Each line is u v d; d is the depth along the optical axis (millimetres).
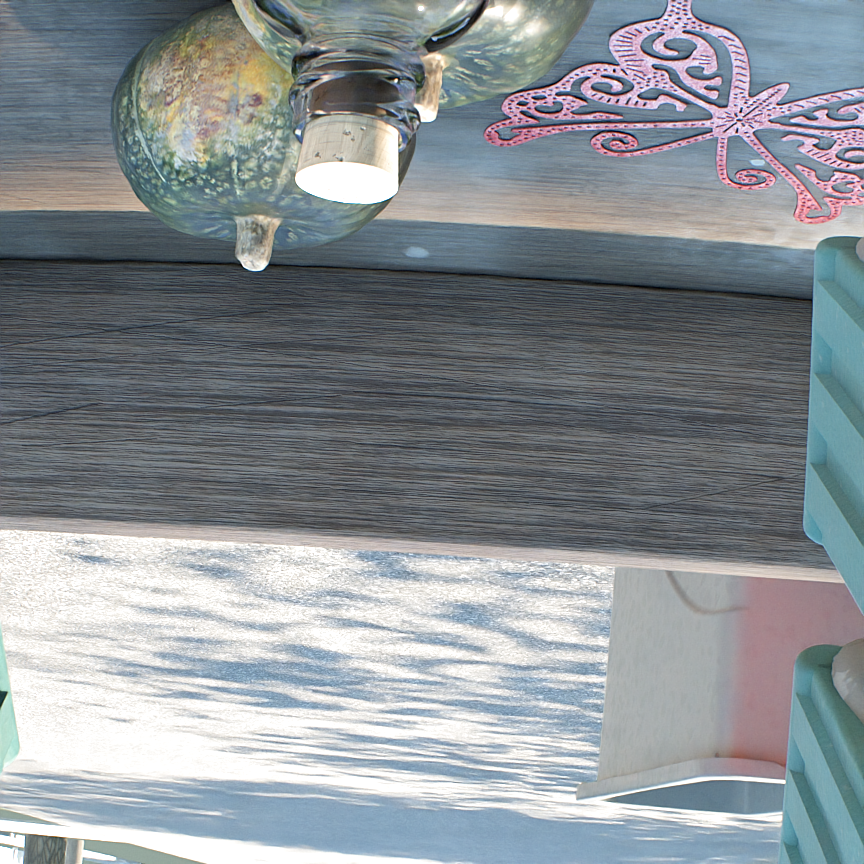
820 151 442
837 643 1996
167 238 544
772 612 1986
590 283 554
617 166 468
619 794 2230
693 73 409
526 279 555
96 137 470
